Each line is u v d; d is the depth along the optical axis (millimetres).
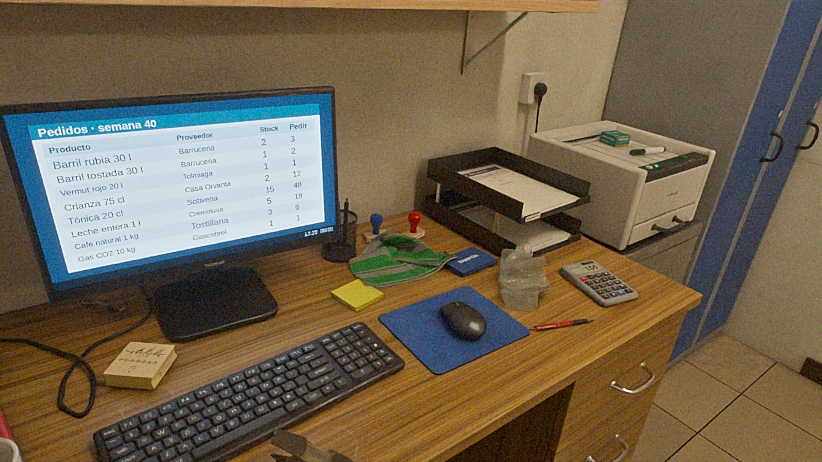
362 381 816
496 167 1471
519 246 1272
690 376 2008
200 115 823
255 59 1026
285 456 670
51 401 759
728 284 2015
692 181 1465
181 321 921
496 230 1226
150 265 864
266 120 883
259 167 906
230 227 916
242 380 789
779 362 2118
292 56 1069
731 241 1825
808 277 1966
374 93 1224
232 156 873
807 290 1978
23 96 830
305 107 912
